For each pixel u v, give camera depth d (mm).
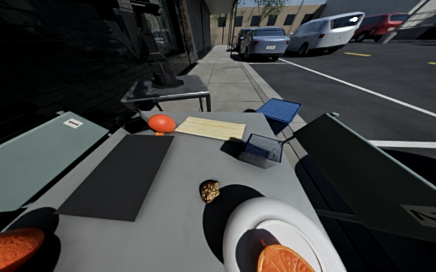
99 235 174
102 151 307
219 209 198
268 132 357
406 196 181
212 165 268
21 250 139
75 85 948
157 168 248
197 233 174
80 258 156
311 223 142
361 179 234
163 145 296
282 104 1262
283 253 106
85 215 189
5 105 644
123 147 294
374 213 212
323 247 122
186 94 536
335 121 294
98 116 1140
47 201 213
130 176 236
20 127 695
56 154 321
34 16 726
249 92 2271
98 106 1135
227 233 138
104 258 156
